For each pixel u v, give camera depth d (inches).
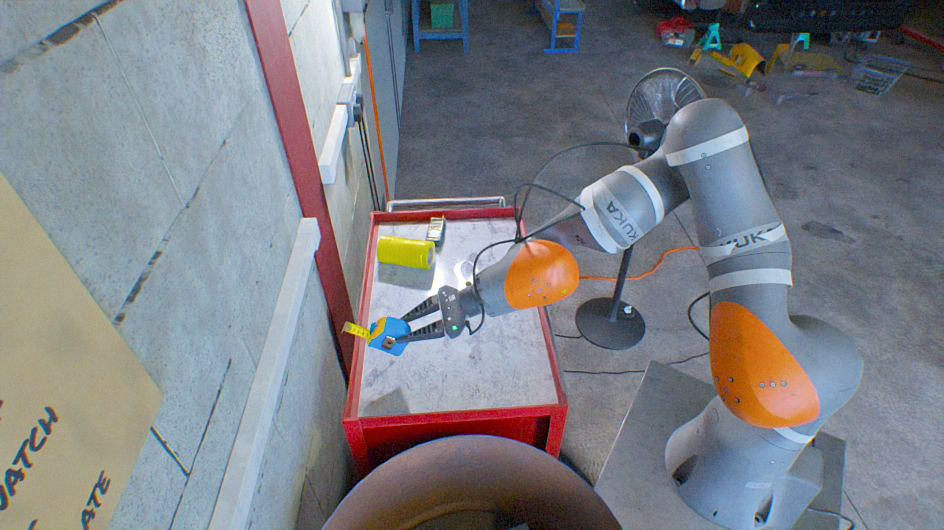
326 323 52.11
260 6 36.21
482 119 159.66
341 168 63.77
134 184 20.97
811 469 37.68
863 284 105.69
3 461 14.12
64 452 16.31
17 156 15.32
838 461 44.51
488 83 180.53
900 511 71.48
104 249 18.97
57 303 16.30
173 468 22.90
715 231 34.60
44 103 16.45
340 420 56.44
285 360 35.07
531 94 174.01
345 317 60.16
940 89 180.54
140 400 20.35
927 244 115.72
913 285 105.64
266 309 35.27
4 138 14.90
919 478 75.05
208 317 26.86
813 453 38.66
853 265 110.08
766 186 36.57
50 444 15.77
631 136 71.41
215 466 26.93
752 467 36.92
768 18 169.26
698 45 211.59
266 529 33.52
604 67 192.88
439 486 45.67
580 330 94.74
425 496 45.98
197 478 25.03
